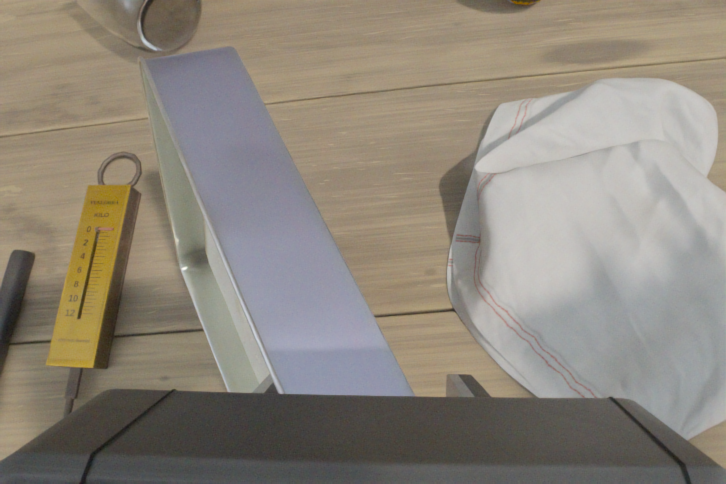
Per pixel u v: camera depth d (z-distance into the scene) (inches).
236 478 2.28
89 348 12.22
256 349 9.61
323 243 5.50
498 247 11.35
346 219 13.46
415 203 13.44
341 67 15.11
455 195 13.42
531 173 11.80
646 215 11.48
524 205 11.50
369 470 2.31
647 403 10.21
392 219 13.35
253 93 6.27
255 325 4.84
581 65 14.42
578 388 11.06
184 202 9.63
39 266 13.81
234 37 15.87
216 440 2.52
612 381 10.73
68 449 2.38
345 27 15.60
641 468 2.32
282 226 5.47
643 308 11.15
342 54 15.27
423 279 12.75
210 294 11.57
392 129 14.25
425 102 14.45
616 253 11.28
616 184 11.85
